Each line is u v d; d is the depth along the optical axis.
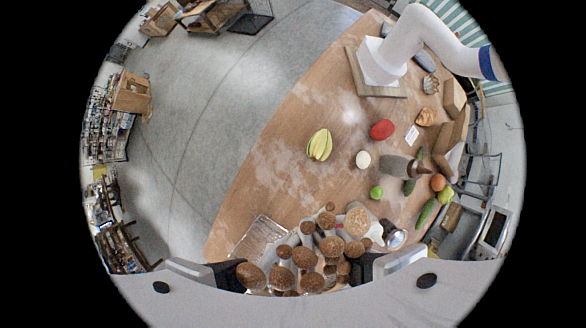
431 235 1.078
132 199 1.441
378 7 1.020
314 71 0.347
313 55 1.178
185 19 1.058
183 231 1.396
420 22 0.082
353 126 0.358
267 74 1.207
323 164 0.368
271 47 1.175
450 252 0.853
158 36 1.018
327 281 0.403
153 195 1.375
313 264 0.057
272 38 1.162
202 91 1.230
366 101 0.350
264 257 0.076
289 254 0.067
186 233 1.396
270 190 0.377
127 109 0.799
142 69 1.167
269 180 0.375
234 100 1.236
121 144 1.002
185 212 1.362
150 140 1.299
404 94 0.331
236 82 1.218
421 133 0.351
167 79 1.211
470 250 0.402
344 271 0.061
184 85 1.223
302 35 1.153
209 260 0.412
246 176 0.375
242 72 1.207
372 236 0.229
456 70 0.094
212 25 0.909
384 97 0.347
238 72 1.208
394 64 0.237
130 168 1.372
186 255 1.446
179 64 1.190
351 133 0.359
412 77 0.334
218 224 0.392
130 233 1.634
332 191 0.373
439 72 0.320
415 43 0.138
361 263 0.057
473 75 0.056
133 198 1.434
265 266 0.065
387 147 0.359
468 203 0.950
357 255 0.062
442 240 1.086
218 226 0.393
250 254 0.368
